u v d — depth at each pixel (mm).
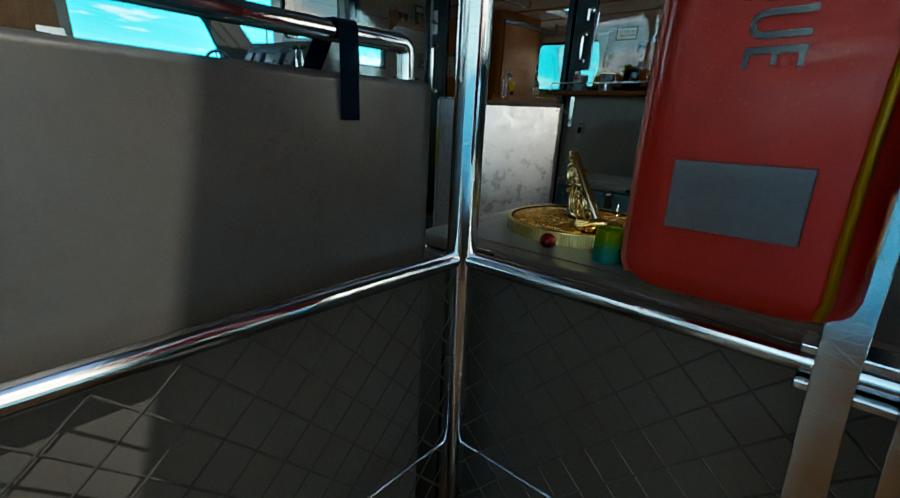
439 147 2603
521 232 853
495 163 2312
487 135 2262
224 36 5640
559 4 6204
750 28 332
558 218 909
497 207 2378
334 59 4475
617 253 715
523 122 2300
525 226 842
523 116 2292
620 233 706
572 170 913
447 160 2485
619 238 708
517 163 2347
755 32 331
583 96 3039
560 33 7841
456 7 6631
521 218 894
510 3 6234
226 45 5672
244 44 5812
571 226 844
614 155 2977
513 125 2289
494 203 2367
